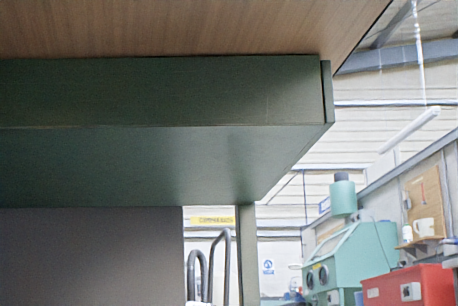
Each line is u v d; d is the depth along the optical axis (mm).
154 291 1227
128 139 790
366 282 3725
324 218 6286
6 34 717
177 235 1248
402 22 8607
